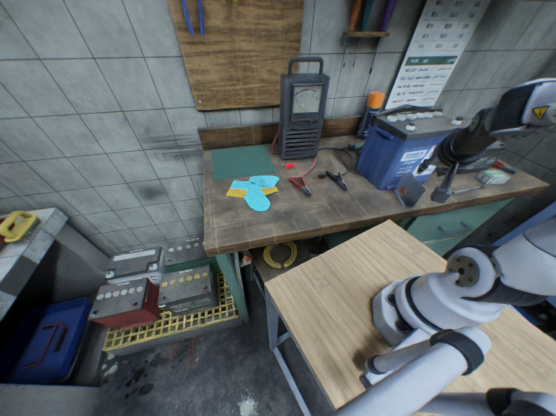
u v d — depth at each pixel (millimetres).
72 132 733
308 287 455
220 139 866
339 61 775
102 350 1076
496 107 249
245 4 594
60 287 1164
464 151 327
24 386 692
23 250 745
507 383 339
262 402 967
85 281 1179
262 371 1051
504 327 400
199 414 935
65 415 808
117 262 1095
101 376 1029
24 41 552
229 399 973
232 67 697
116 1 541
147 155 859
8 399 644
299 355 1103
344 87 851
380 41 737
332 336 385
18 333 1016
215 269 1240
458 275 254
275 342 934
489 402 135
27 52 568
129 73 653
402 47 792
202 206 1142
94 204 968
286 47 693
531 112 207
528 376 346
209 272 1048
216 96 749
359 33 693
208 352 1108
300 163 816
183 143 859
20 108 651
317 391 998
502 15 795
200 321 1086
